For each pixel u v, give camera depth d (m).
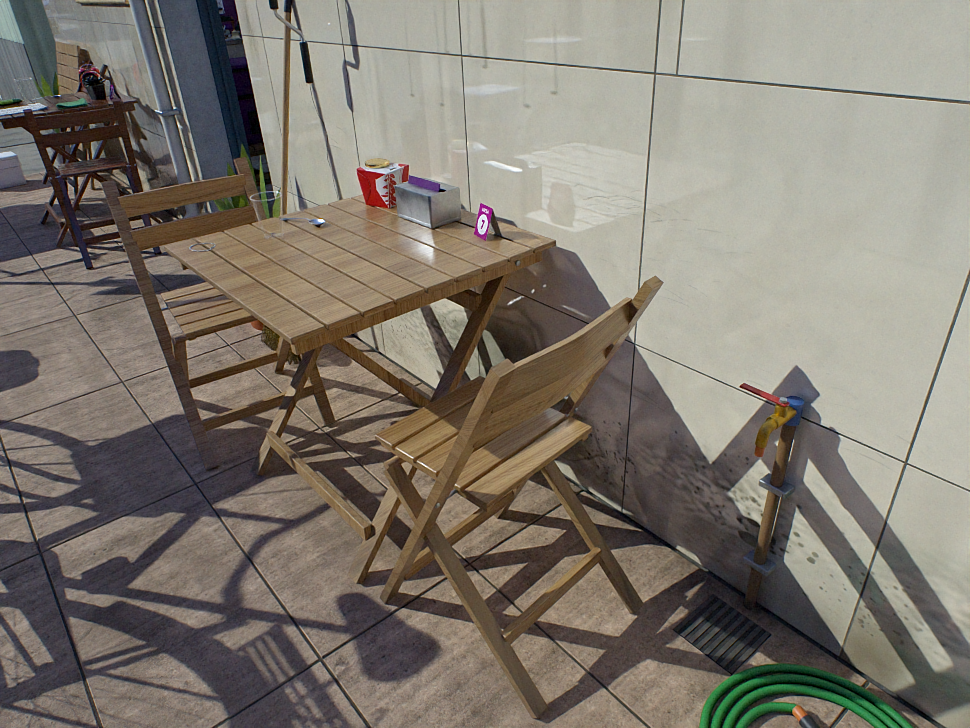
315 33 2.216
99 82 3.943
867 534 1.292
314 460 2.120
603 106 1.417
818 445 1.306
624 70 1.347
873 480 1.242
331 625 1.581
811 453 1.324
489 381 0.984
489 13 1.577
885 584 1.300
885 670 1.370
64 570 1.769
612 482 1.841
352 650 1.520
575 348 1.135
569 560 1.719
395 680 1.451
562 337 1.788
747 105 1.176
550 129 1.557
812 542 1.397
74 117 3.380
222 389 2.512
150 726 1.387
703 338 1.429
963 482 1.119
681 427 1.570
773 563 1.491
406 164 2.074
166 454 2.182
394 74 1.956
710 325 1.403
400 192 1.779
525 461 1.327
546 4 1.438
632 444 1.724
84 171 3.570
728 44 1.164
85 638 1.581
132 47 3.818
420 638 1.539
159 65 3.458
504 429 1.164
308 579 1.704
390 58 1.943
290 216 1.879
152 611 1.640
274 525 1.877
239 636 1.567
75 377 2.638
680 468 1.620
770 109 1.148
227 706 1.418
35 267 3.699
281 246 1.675
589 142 1.481
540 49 1.495
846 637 1.417
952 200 0.989
